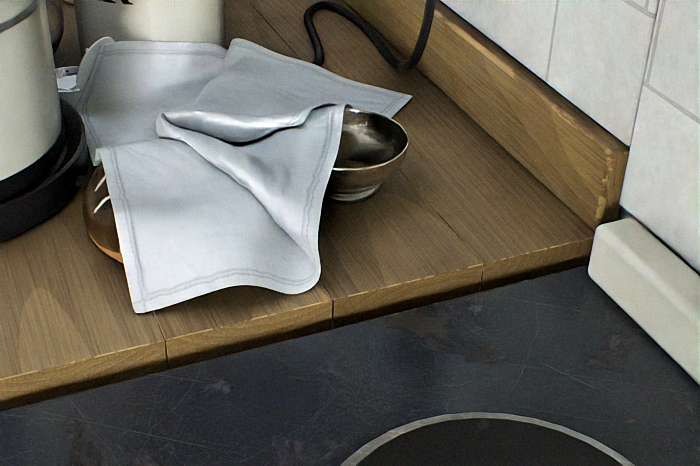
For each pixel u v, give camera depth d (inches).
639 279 20.92
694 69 19.91
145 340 20.20
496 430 18.41
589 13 22.69
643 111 21.63
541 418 19.13
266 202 21.69
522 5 25.15
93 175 22.82
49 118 23.61
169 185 22.71
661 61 20.77
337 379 19.88
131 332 20.39
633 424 19.06
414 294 22.25
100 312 20.88
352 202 24.37
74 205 24.11
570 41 23.58
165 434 18.57
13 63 21.82
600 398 19.61
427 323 21.35
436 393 19.62
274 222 22.01
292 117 24.29
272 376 19.91
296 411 19.14
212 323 20.68
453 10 28.58
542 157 24.96
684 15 19.85
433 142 26.99
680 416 19.26
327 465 18.05
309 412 19.12
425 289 22.30
